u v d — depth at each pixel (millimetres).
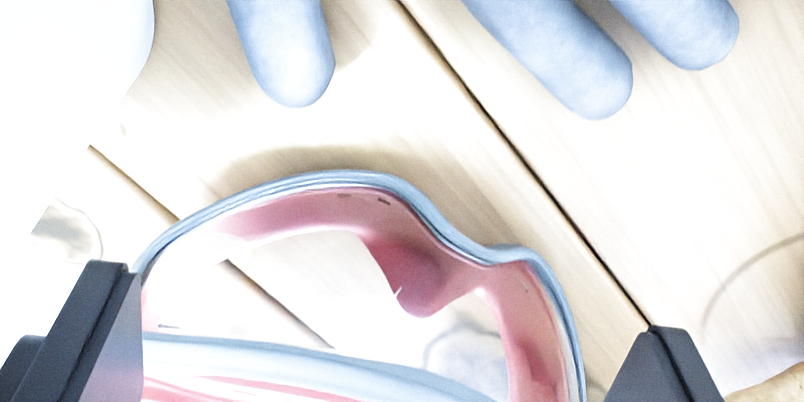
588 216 226
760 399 243
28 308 240
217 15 184
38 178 130
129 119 200
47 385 84
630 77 184
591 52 173
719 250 236
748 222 230
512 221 226
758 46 194
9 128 121
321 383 162
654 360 113
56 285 234
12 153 122
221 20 185
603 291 245
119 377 103
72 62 135
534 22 164
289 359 160
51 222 219
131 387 112
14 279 232
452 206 222
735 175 219
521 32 166
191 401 181
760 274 243
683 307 251
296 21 165
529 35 166
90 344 92
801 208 227
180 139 205
